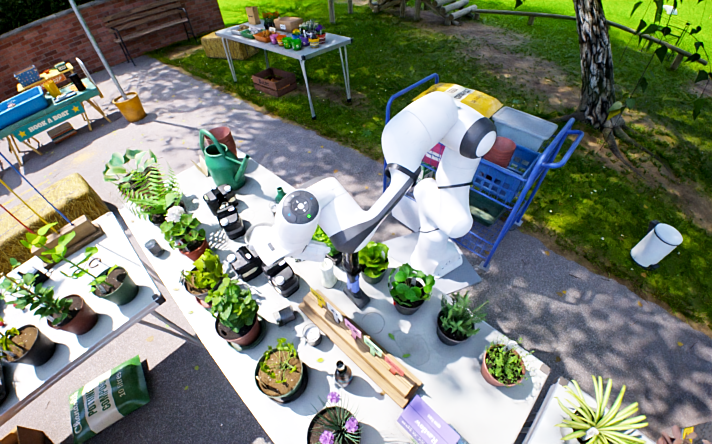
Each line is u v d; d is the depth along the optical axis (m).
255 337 0.897
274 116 3.310
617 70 4.032
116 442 1.299
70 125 3.326
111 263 1.146
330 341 0.908
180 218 1.034
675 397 1.292
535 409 1.331
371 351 0.810
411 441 0.714
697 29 0.956
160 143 3.077
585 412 0.650
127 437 1.314
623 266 1.816
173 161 2.829
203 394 1.445
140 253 2.074
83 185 2.107
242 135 3.073
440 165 0.865
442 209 0.908
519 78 3.790
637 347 1.475
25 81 3.646
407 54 4.490
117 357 1.577
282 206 0.534
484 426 0.737
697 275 1.731
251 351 0.897
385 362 0.806
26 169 2.965
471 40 4.914
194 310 0.996
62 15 4.197
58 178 2.787
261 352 0.894
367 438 0.735
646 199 2.212
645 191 2.275
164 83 4.265
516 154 1.478
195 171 1.525
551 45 4.746
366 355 0.821
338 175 2.545
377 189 2.404
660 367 1.395
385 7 6.243
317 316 0.947
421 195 0.996
